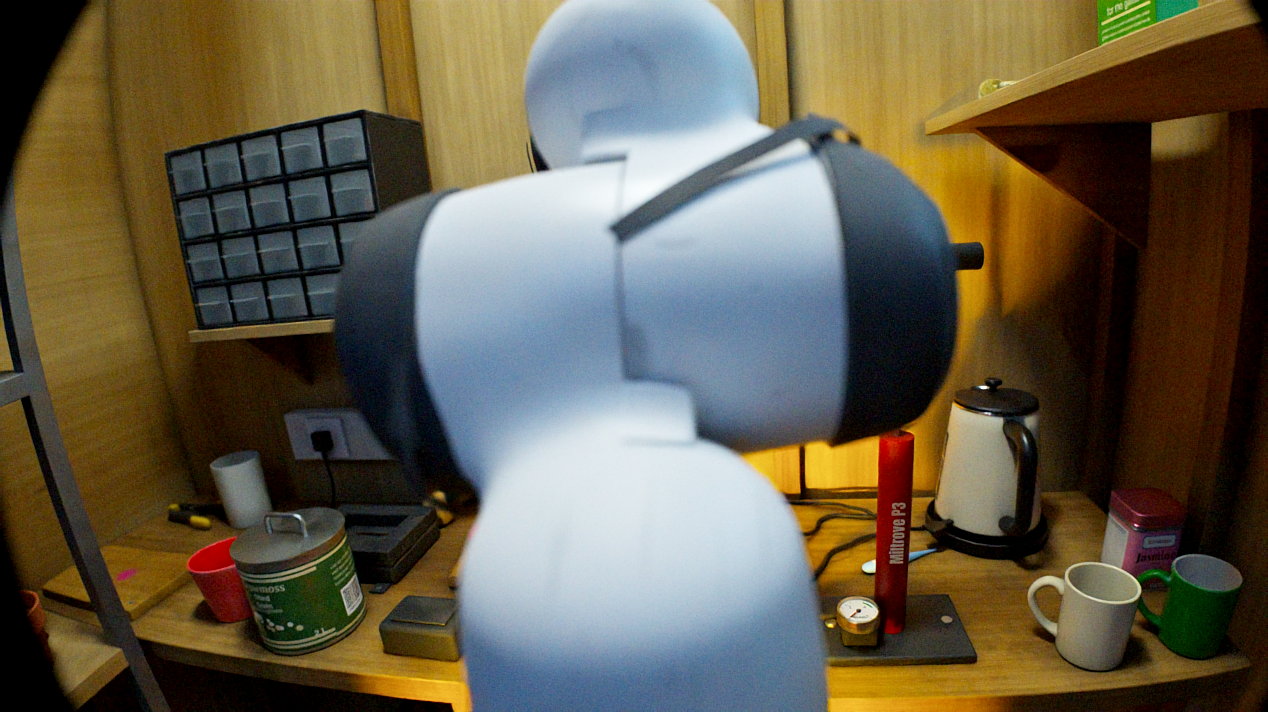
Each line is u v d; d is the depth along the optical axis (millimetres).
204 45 1019
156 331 1201
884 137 920
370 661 721
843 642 679
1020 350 977
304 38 993
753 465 1096
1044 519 872
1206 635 567
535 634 122
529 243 174
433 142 1015
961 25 860
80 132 1010
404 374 172
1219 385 653
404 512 994
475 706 142
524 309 169
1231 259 619
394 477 1208
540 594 125
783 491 1059
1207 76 395
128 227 1145
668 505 135
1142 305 865
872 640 670
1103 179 771
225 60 1022
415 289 177
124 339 1137
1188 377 761
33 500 905
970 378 1001
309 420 1145
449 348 172
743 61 227
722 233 168
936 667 643
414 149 941
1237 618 642
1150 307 844
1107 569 631
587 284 168
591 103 214
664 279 166
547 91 220
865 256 165
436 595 857
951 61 876
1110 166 765
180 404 1243
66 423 995
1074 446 1007
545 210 178
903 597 678
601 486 141
